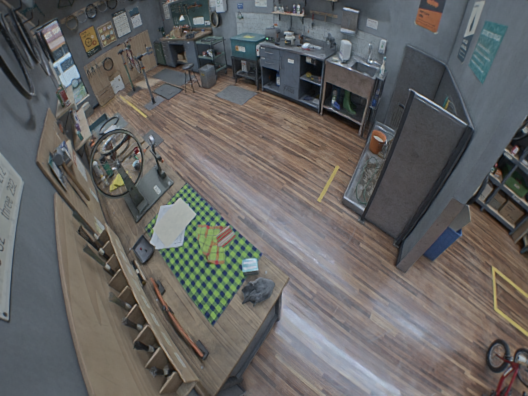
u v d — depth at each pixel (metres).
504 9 0.606
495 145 0.699
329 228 2.146
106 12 3.816
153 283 0.894
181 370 0.473
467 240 1.900
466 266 1.709
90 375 0.227
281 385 1.336
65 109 0.999
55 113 0.989
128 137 1.777
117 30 4.381
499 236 1.853
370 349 1.431
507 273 1.529
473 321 1.350
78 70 3.833
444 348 1.293
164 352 0.499
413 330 1.455
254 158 2.811
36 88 0.702
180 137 3.223
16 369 0.106
